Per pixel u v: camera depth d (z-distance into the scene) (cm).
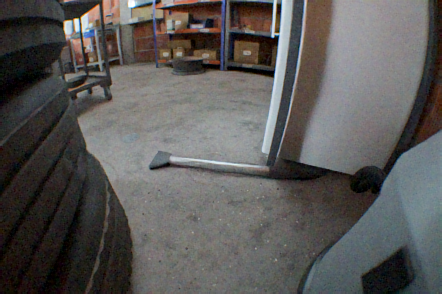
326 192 54.8
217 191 56.3
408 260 6.4
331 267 20.8
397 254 7.9
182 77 182.5
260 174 60.6
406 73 29.7
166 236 42.7
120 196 52.6
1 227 6.8
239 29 176.8
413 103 32.6
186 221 46.9
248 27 174.4
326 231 42.4
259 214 49.0
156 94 135.1
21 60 9.8
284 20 39.0
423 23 16.5
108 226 26.2
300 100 50.5
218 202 52.7
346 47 36.0
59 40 16.8
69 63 323.7
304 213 48.4
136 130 87.6
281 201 52.7
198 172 63.4
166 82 166.0
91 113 108.6
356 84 40.3
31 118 12.6
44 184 14.3
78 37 238.7
